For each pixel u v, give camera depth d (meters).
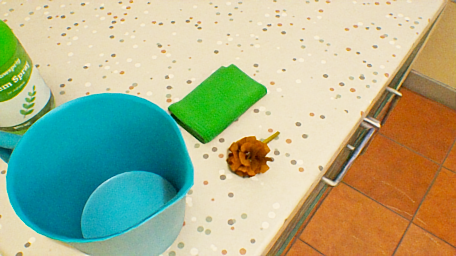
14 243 0.368
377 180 1.317
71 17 0.541
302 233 1.218
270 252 0.756
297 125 0.439
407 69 1.311
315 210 1.262
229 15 0.541
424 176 1.323
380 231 1.219
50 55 0.502
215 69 0.486
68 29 0.528
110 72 0.485
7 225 0.378
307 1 0.556
